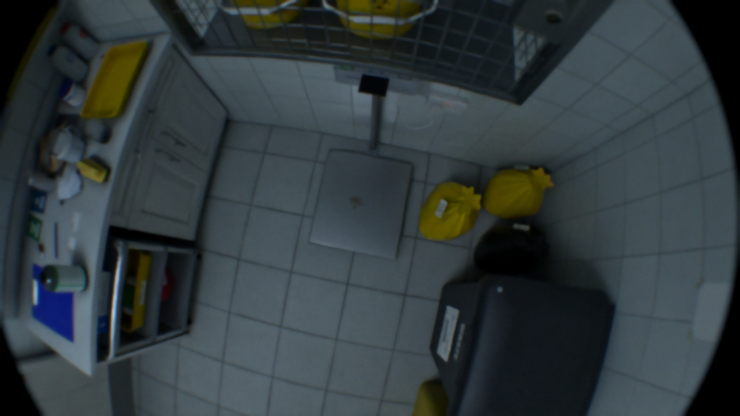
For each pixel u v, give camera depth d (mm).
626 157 965
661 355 604
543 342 811
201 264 1724
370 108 1423
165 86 1079
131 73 876
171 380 1621
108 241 1000
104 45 956
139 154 992
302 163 1801
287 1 556
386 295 1702
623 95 789
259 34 623
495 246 1497
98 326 896
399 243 1740
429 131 1529
